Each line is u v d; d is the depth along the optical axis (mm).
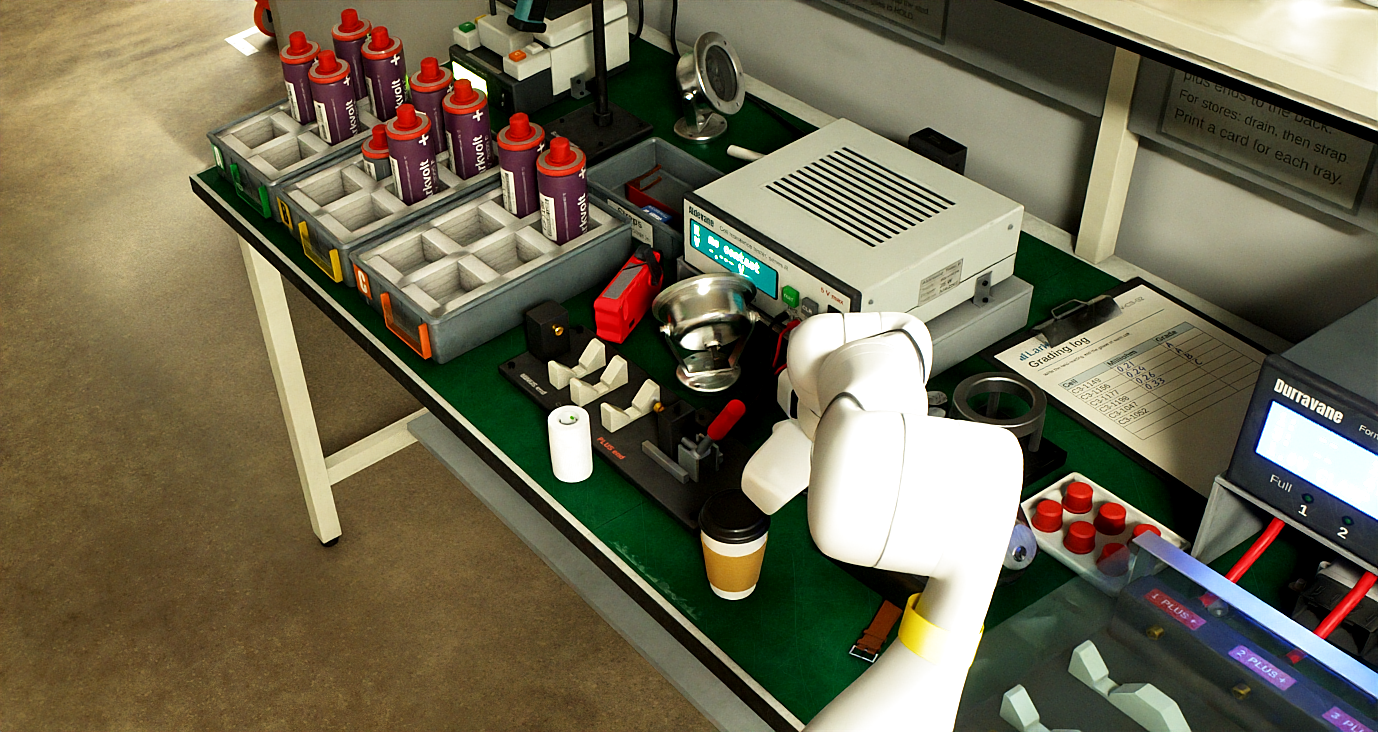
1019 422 1454
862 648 1392
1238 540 1397
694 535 1534
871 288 1533
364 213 2020
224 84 4184
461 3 2882
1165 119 1563
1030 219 1815
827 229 1615
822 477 846
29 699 2634
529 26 1952
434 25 3022
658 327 1793
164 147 3986
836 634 1414
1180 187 1647
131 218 3753
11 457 3141
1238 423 1508
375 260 1890
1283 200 1545
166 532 2883
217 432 3076
